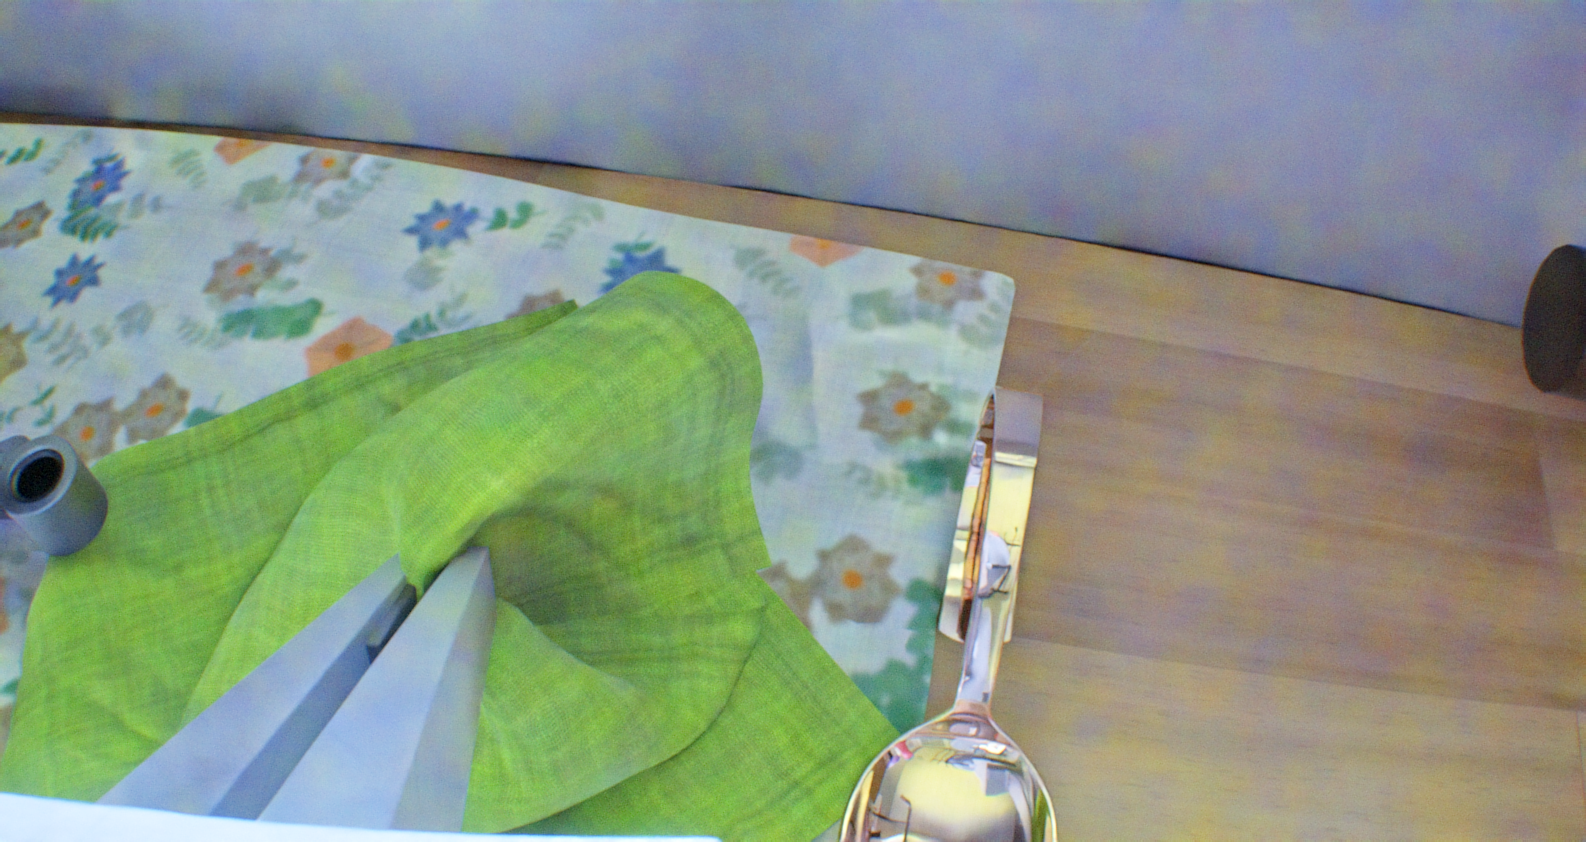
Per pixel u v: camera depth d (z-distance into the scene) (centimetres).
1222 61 24.5
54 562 22.0
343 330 27.4
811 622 23.1
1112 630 23.1
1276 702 22.1
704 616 22.3
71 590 21.6
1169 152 27.0
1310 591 23.6
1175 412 26.4
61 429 25.4
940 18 25.3
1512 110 23.4
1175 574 23.9
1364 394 26.8
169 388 26.2
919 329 27.6
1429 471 25.5
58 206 30.2
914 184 29.6
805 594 23.5
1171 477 25.4
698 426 20.6
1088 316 28.1
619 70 28.3
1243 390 26.8
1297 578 23.8
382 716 12.3
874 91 27.4
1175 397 26.7
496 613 18.2
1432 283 28.2
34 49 30.9
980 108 27.2
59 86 32.2
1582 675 22.2
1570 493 25.1
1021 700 22.2
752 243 29.2
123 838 6.6
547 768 18.2
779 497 24.8
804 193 30.6
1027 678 22.5
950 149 28.4
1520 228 26.0
